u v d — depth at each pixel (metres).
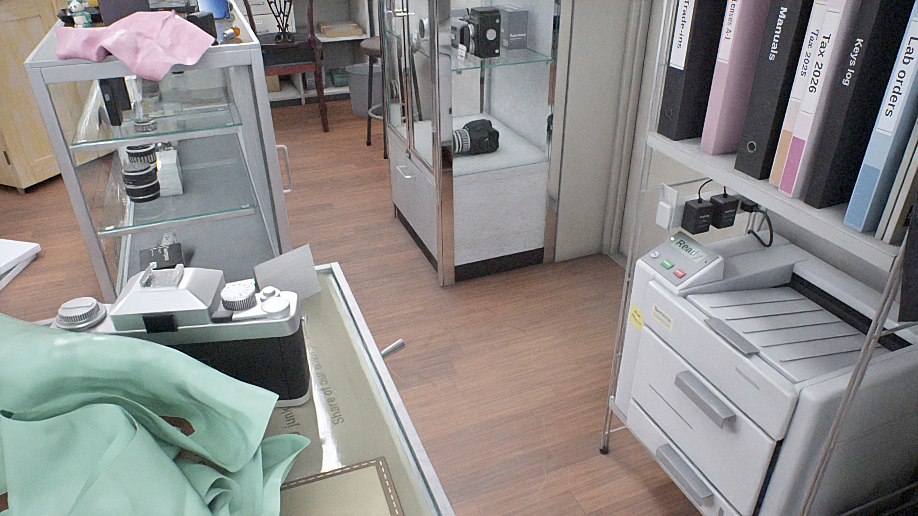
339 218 2.708
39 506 0.288
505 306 2.130
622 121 2.169
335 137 3.588
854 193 0.819
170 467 0.294
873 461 1.078
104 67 1.304
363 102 3.852
